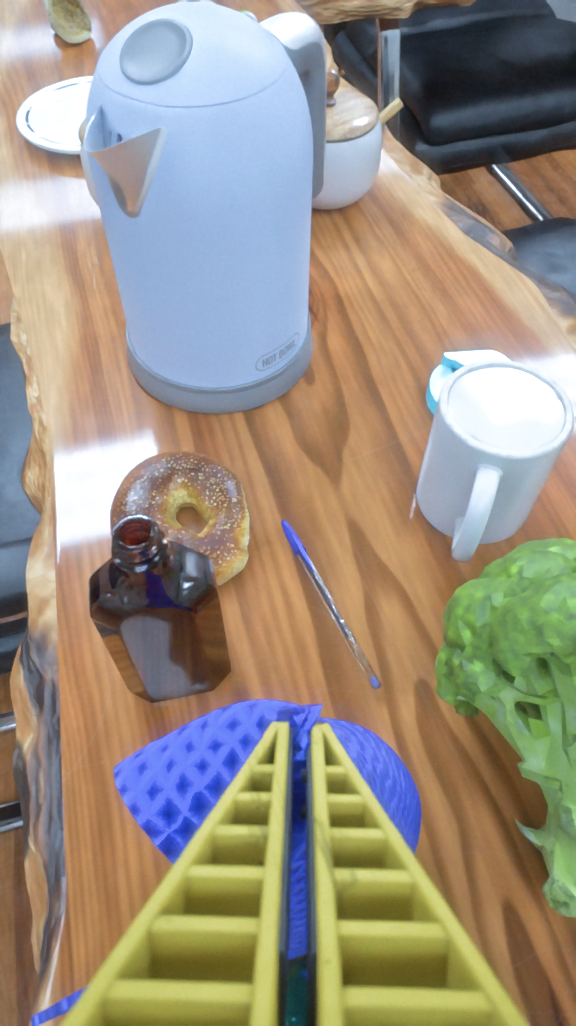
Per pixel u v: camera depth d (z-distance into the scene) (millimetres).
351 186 657
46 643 440
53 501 499
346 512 492
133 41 385
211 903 105
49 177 734
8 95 835
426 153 1418
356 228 681
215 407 537
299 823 157
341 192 659
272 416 544
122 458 521
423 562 469
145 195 406
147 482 470
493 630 321
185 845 181
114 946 346
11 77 860
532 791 386
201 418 543
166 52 378
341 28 1644
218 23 384
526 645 303
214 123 380
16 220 691
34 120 774
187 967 93
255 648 435
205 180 395
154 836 185
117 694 419
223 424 539
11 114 809
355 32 1562
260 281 461
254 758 146
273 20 452
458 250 661
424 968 92
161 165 391
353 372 570
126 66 382
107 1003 81
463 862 367
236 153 391
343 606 451
